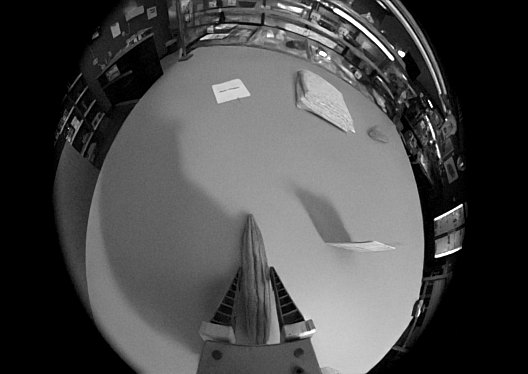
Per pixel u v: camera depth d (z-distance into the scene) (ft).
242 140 0.750
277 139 0.792
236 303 0.287
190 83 0.954
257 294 0.362
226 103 0.868
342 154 0.851
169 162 0.626
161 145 0.659
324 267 0.532
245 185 0.646
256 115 0.852
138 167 0.573
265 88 1.018
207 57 1.260
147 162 0.599
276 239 0.566
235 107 0.860
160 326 0.256
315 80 1.083
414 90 5.312
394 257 0.565
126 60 1.627
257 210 0.607
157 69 3.652
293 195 0.663
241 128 0.786
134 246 0.402
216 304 0.405
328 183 0.727
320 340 0.340
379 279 0.494
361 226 0.646
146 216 0.486
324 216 0.641
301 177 0.712
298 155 0.769
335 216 0.650
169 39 5.830
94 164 2.178
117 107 3.697
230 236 0.542
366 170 0.848
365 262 0.550
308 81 1.034
